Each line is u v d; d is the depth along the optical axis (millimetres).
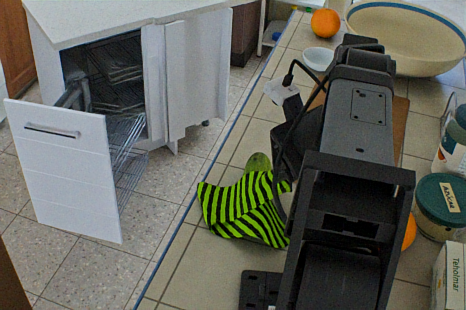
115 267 1835
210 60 2174
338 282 353
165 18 1876
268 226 766
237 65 2893
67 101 1779
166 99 2163
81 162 1581
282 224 800
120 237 1783
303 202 350
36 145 1583
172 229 1986
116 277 1802
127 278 1802
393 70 513
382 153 392
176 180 2192
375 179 348
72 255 1863
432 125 1029
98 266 1833
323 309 352
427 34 1249
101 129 1470
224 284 722
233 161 920
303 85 1115
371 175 349
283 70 1158
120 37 2340
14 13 2311
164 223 2008
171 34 1910
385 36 1268
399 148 964
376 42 619
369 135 415
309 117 641
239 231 775
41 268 1808
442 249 711
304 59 1150
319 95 1086
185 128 2459
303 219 351
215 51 2159
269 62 1181
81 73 1859
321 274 356
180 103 2143
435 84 1152
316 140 502
